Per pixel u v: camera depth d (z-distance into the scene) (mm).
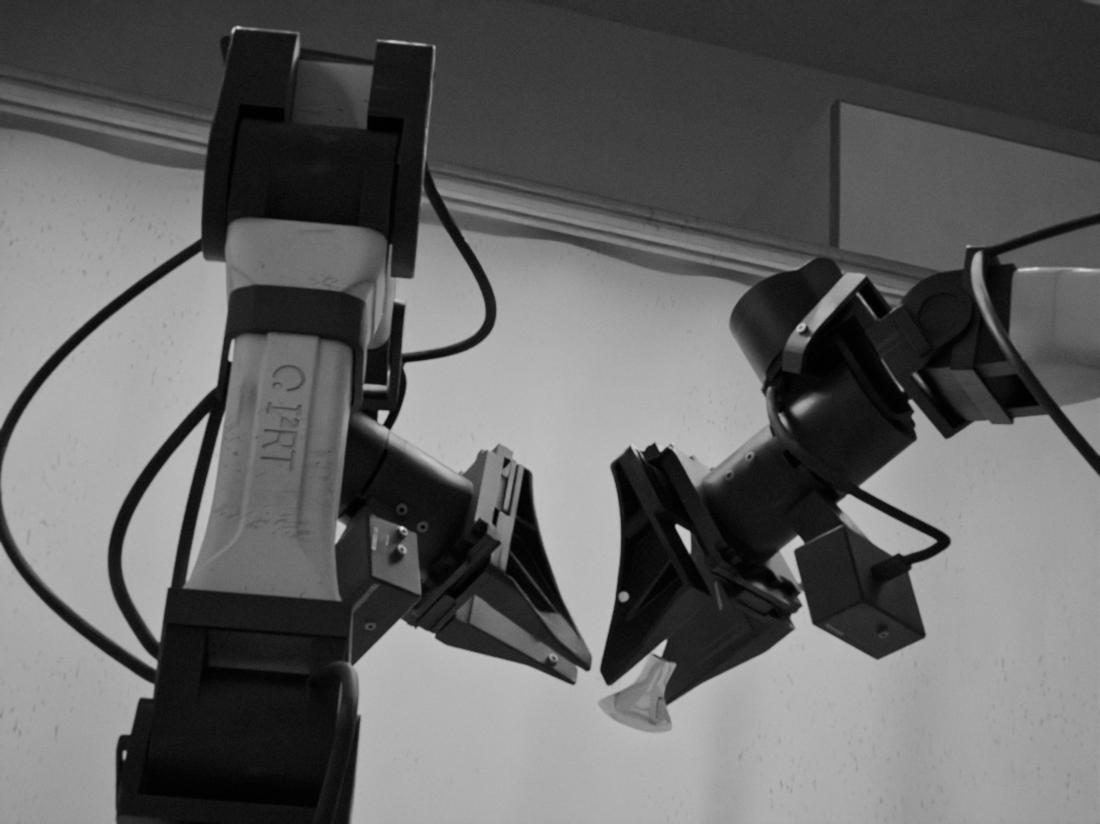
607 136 3348
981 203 2763
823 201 2735
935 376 1327
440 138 3266
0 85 2135
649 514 1364
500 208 2266
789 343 1367
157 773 919
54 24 3159
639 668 2162
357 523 1316
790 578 1391
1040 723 2268
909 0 3348
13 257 2129
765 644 1395
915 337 1317
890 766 2191
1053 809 2234
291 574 962
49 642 2018
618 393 2265
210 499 2086
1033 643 2301
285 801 923
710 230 2307
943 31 3406
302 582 961
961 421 1375
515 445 2202
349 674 866
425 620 1379
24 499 2054
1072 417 2411
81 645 2021
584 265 2299
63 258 2147
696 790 2115
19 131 2180
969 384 1323
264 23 3255
